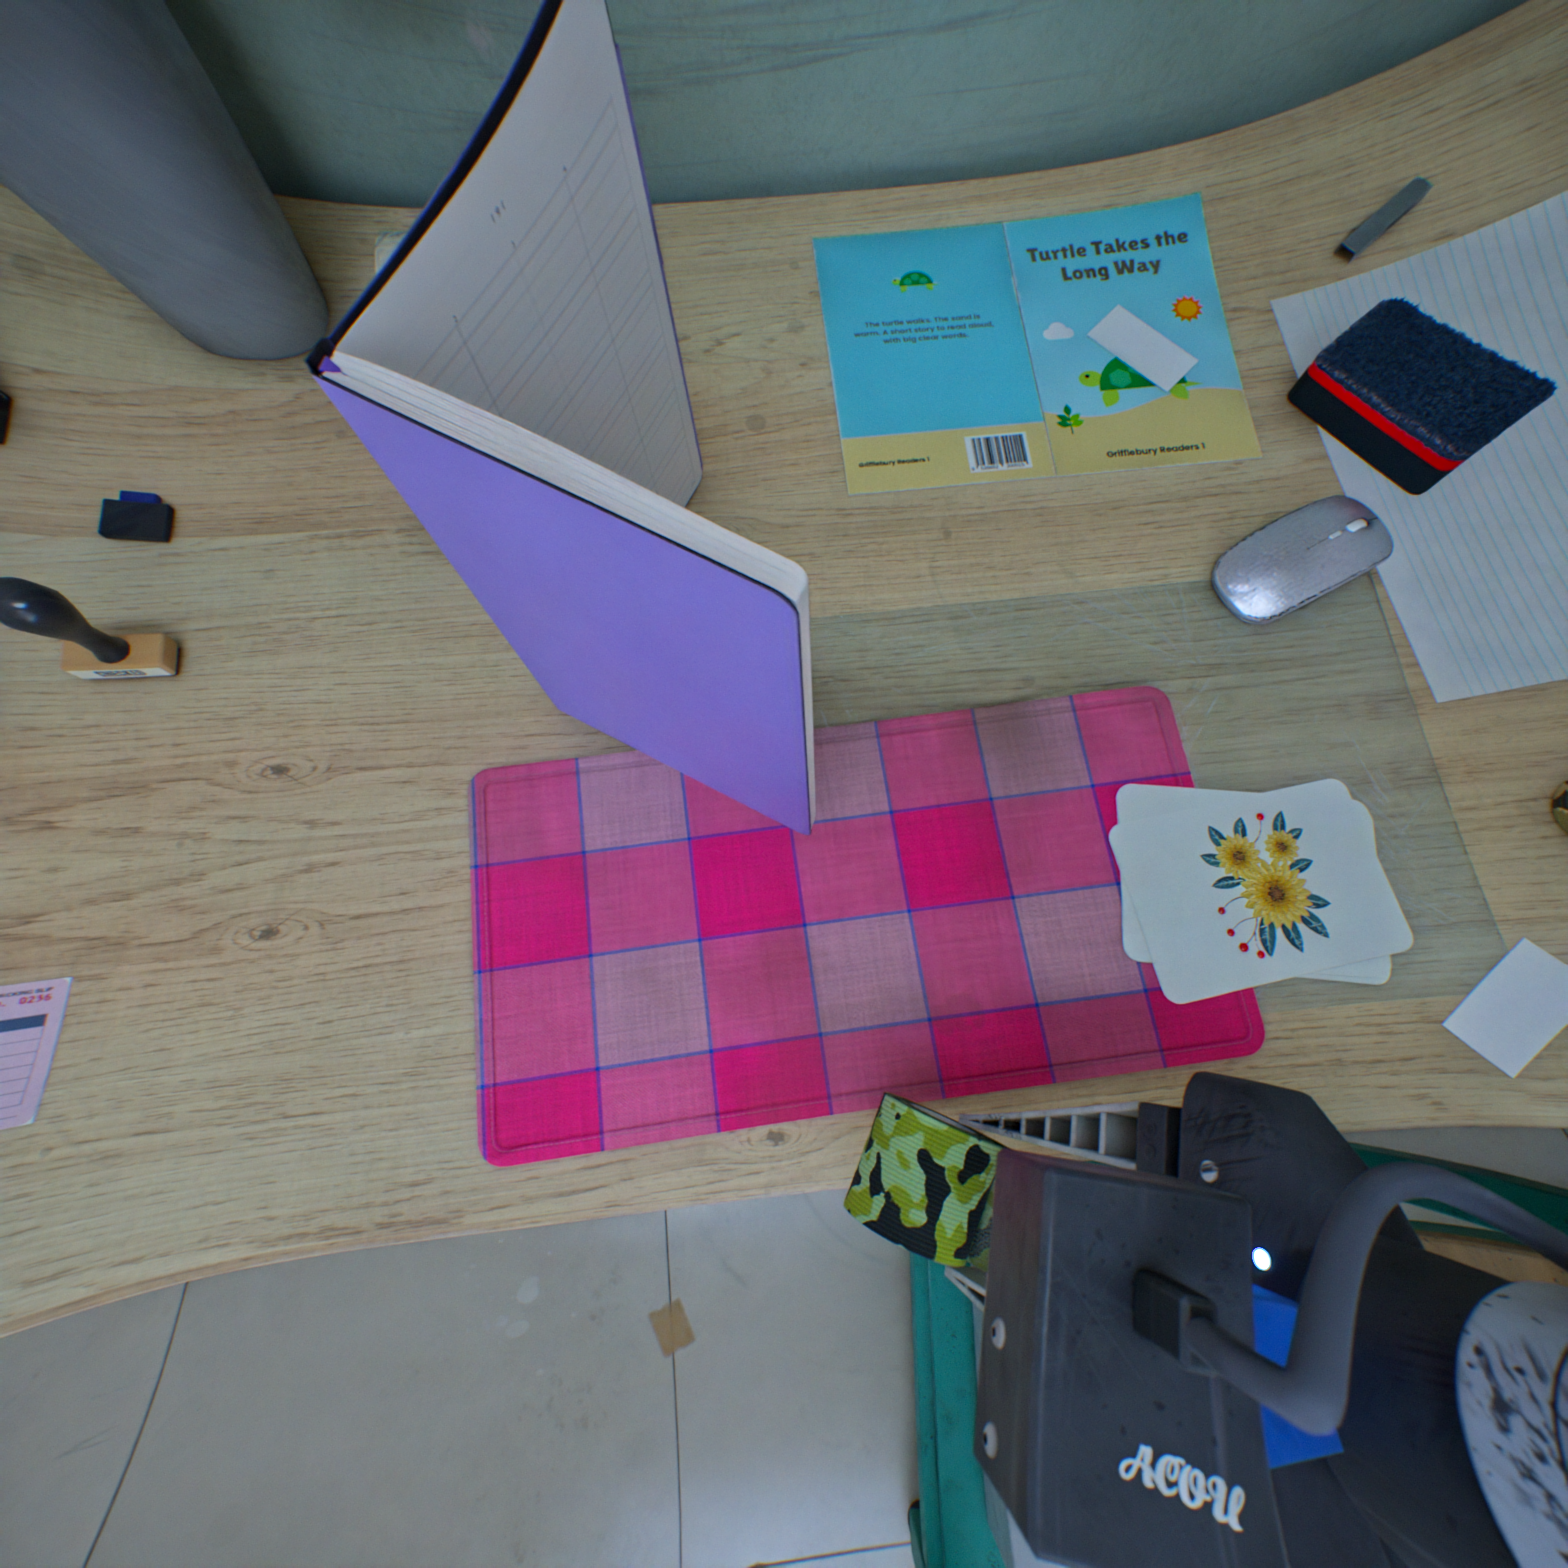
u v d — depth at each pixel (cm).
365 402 26.3
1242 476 55.0
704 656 30.6
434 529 33.3
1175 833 47.6
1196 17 58.9
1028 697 50.5
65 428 54.3
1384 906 47.0
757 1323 107.8
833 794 48.4
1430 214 60.1
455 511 30.5
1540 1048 45.3
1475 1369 16.7
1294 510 52.1
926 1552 90.6
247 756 48.8
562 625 35.7
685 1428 104.6
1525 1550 16.1
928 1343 95.4
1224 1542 16.2
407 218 59.7
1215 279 59.2
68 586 51.5
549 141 31.4
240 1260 41.7
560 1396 105.4
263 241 50.6
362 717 49.6
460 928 46.2
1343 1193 15.8
